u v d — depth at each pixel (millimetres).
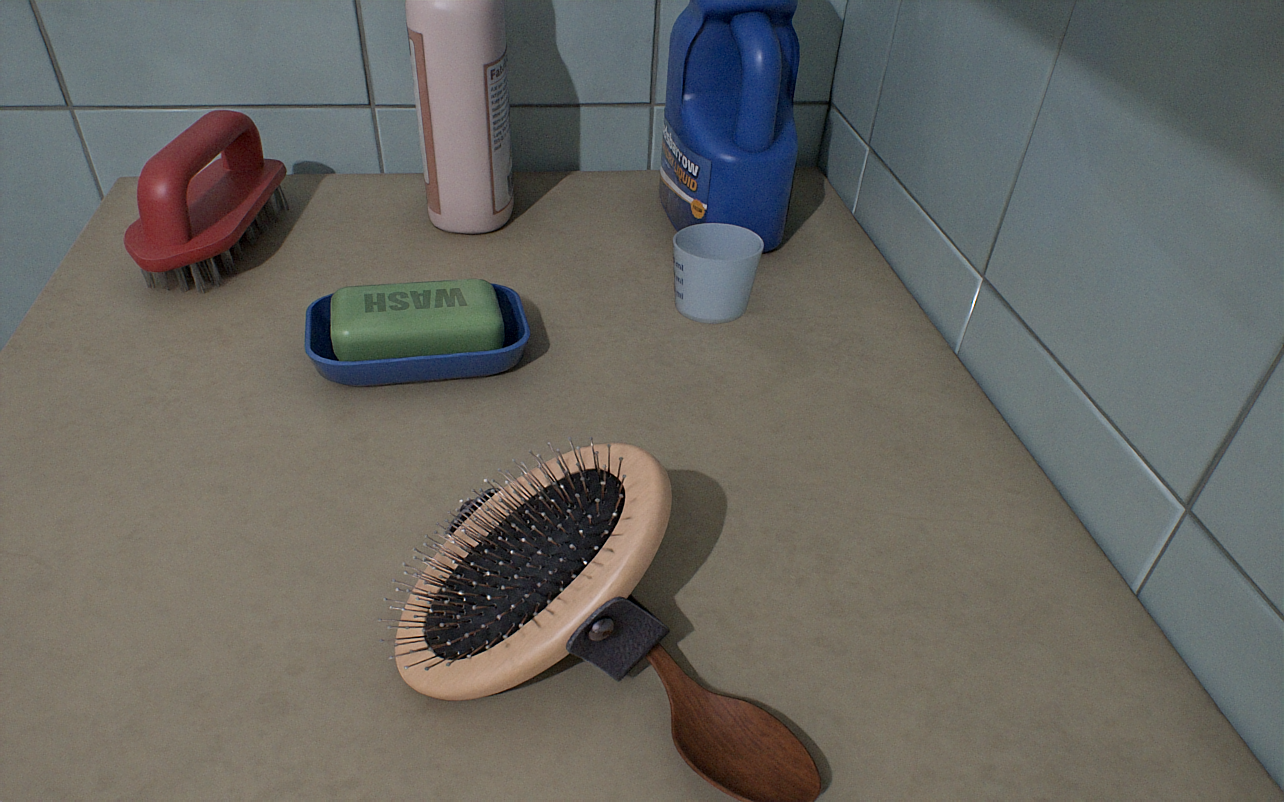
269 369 559
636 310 626
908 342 605
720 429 528
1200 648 408
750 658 404
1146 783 364
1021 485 499
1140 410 437
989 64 548
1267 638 372
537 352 583
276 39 719
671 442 517
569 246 694
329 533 455
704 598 429
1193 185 396
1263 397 366
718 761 362
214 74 731
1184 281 404
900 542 462
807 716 383
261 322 599
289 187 755
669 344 595
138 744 364
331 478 485
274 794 349
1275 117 354
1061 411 497
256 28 713
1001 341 551
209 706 378
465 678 366
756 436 524
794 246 705
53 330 584
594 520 374
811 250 701
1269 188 358
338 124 766
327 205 732
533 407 538
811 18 756
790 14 632
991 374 565
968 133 576
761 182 649
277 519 461
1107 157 449
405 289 565
